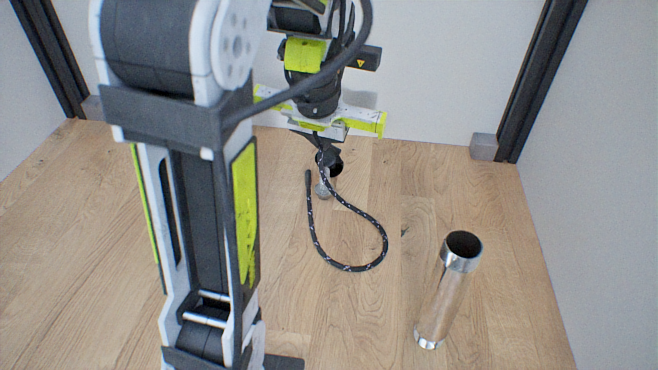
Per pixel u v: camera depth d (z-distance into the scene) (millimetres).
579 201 534
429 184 721
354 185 714
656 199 398
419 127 785
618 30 491
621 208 448
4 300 544
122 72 214
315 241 616
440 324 468
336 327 528
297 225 647
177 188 297
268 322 531
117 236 622
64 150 758
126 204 668
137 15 197
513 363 502
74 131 799
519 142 733
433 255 613
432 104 749
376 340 518
